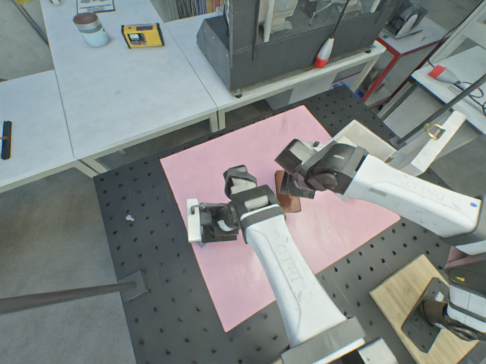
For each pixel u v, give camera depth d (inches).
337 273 22.27
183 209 24.47
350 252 23.34
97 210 56.45
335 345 6.58
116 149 33.67
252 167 27.54
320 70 42.77
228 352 18.75
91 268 50.05
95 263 50.59
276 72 38.73
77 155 30.73
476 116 39.20
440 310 18.49
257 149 28.89
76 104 35.05
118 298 47.60
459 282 11.86
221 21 33.80
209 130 70.95
